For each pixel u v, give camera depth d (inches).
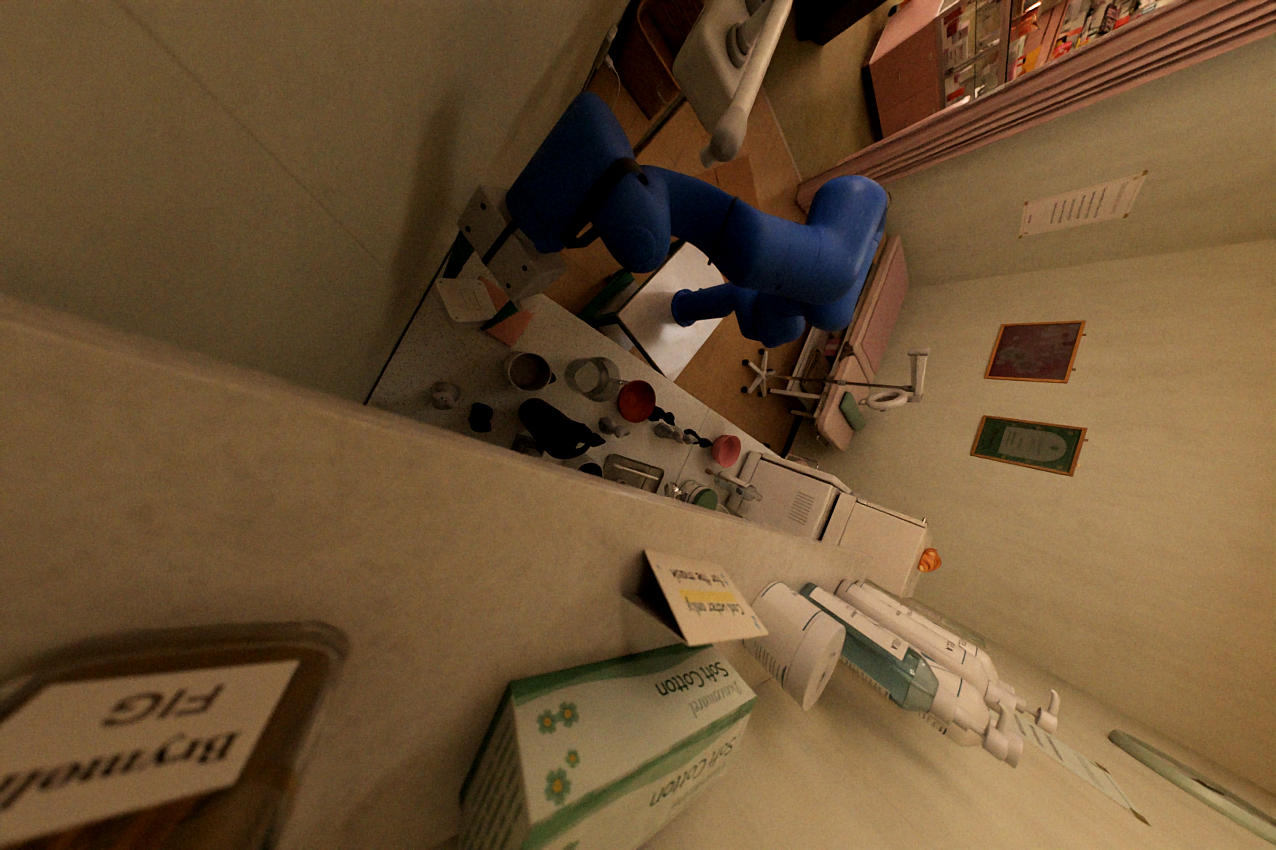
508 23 9.88
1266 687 41.97
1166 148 51.77
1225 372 54.22
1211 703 44.26
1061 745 23.23
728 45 23.25
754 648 10.94
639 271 12.24
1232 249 58.70
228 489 3.01
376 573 3.97
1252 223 55.12
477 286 16.37
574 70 28.51
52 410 2.33
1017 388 74.90
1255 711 41.88
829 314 16.82
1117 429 60.98
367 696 4.19
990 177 66.97
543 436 16.59
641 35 43.16
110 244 3.24
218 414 2.87
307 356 8.79
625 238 10.94
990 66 95.15
